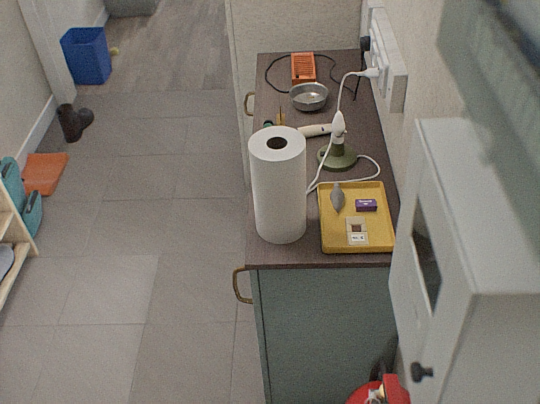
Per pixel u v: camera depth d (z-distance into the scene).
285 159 0.962
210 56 3.410
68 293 2.063
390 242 1.099
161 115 2.939
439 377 0.522
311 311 1.194
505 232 0.460
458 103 0.766
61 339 1.908
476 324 0.444
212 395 1.718
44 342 1.904
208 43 3.545
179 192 2.456
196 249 2.188
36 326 1.956
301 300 1.166
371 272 1.094
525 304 0.424
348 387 1.431
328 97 1.523
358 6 1.731
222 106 2.971
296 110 1.484
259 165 0.983
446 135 0.565
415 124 0.589
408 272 0.650
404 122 1.132
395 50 1.158
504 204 0.485
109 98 3.103
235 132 2.780
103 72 3.198
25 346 1.896
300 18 1.763
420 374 0.539
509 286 0.418
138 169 2.599
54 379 1.793
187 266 2.123
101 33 3.131
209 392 1.727
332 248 1.076
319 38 1.810
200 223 2.298
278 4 1.732
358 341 1.274
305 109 1.455
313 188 1.234
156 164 2.620
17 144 2.610
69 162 2.674
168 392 1.735
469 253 0.445
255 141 1.007
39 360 1.851
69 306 2.014
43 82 2.904
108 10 3.951
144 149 2.717
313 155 1.331
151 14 3.924
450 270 0.474
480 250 0.447
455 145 0.552
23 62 2.690
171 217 2.336
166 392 1.735
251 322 1.912
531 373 0.498
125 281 2.087
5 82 2.514
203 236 2.240
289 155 0.970
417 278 0.603
